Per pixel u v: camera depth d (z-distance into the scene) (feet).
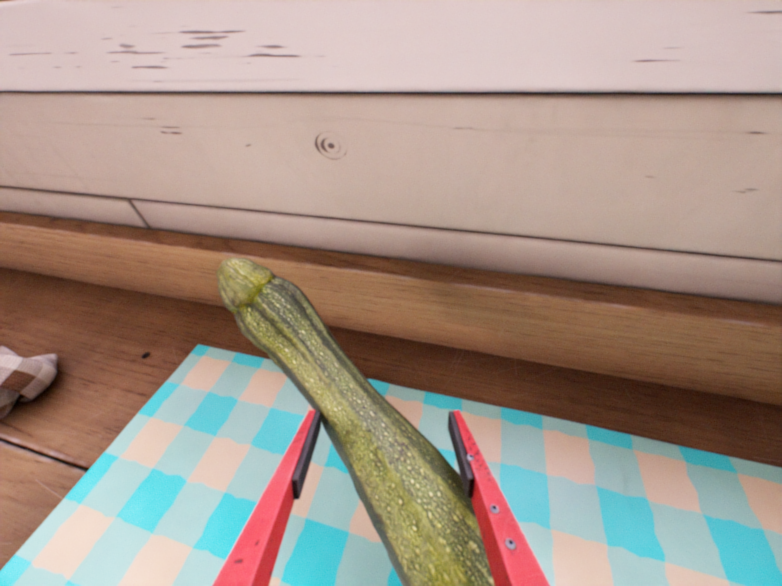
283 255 0.719
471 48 0.398
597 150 0.455
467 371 0.729
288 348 0.426
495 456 0.591
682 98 0.394
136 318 0.909
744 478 0.546
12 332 0.893
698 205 0.472
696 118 0.401
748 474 0.551
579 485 0.548
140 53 0.508
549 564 0.477
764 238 0.482
